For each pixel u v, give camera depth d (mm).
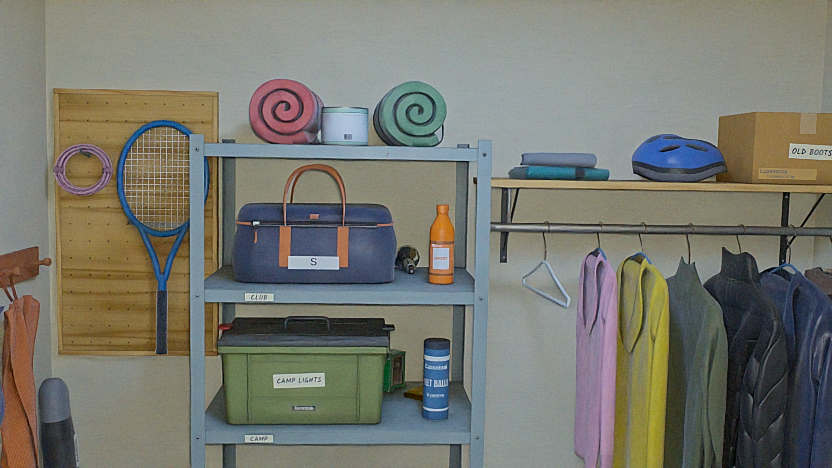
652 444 2110
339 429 2068
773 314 2051
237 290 2007
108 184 2414
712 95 2514
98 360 2481
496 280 2527
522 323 2544
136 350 2461
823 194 2336
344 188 2340
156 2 2399
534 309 2542
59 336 2442
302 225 2110
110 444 2505
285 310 2499
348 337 2113
